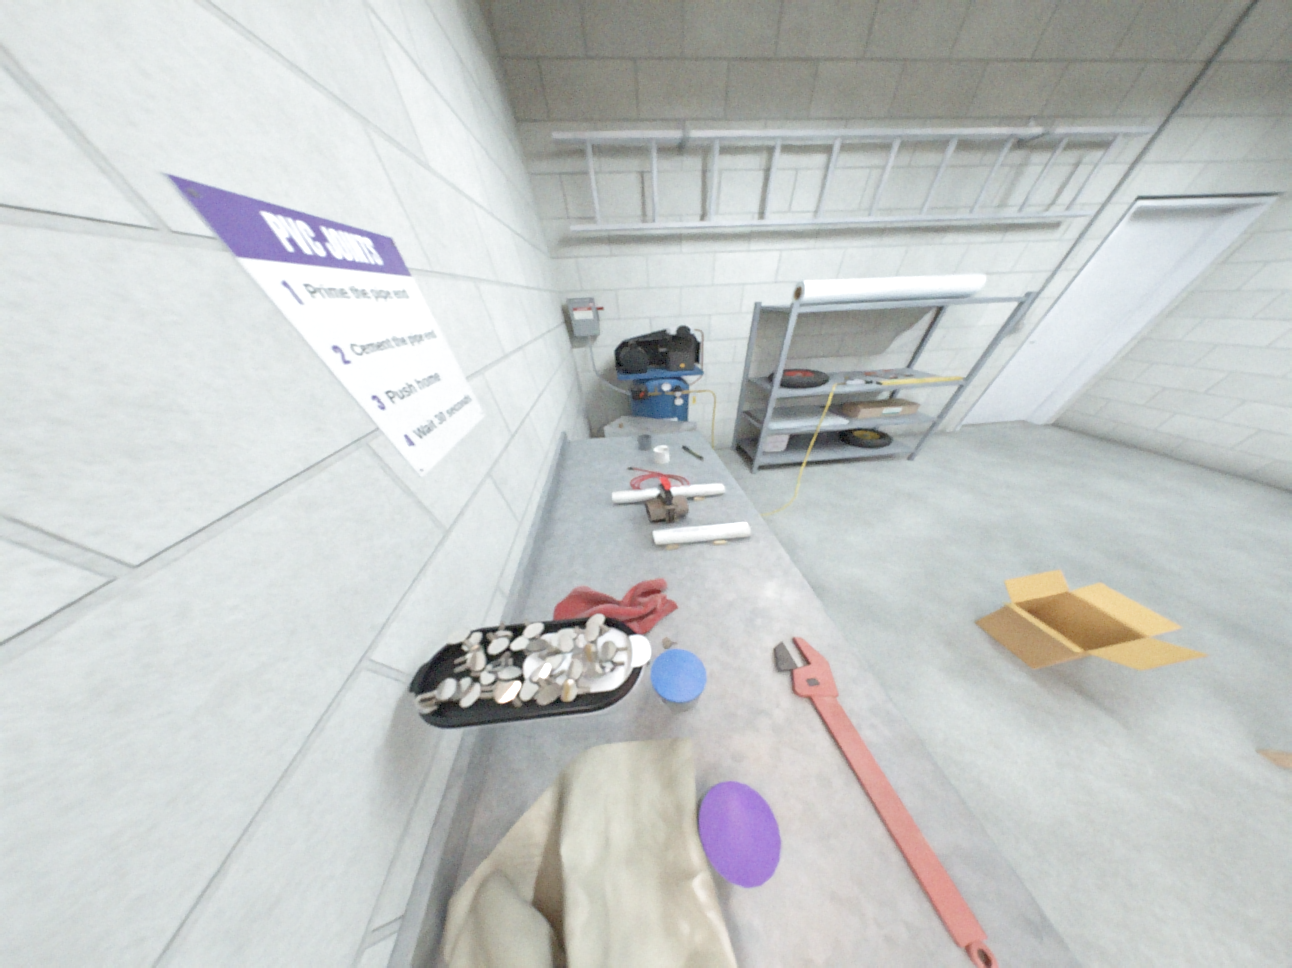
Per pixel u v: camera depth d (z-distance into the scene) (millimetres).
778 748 435
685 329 1761
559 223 1690
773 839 308
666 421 1741
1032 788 916
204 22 243
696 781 408
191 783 180
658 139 1444
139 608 171
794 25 1314
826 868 343
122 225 185
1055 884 770
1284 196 1958
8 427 142
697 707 481
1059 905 744
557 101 1393
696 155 1559
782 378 2137
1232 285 2184
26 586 141
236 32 266
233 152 250
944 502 2130
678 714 474
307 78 330
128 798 159
